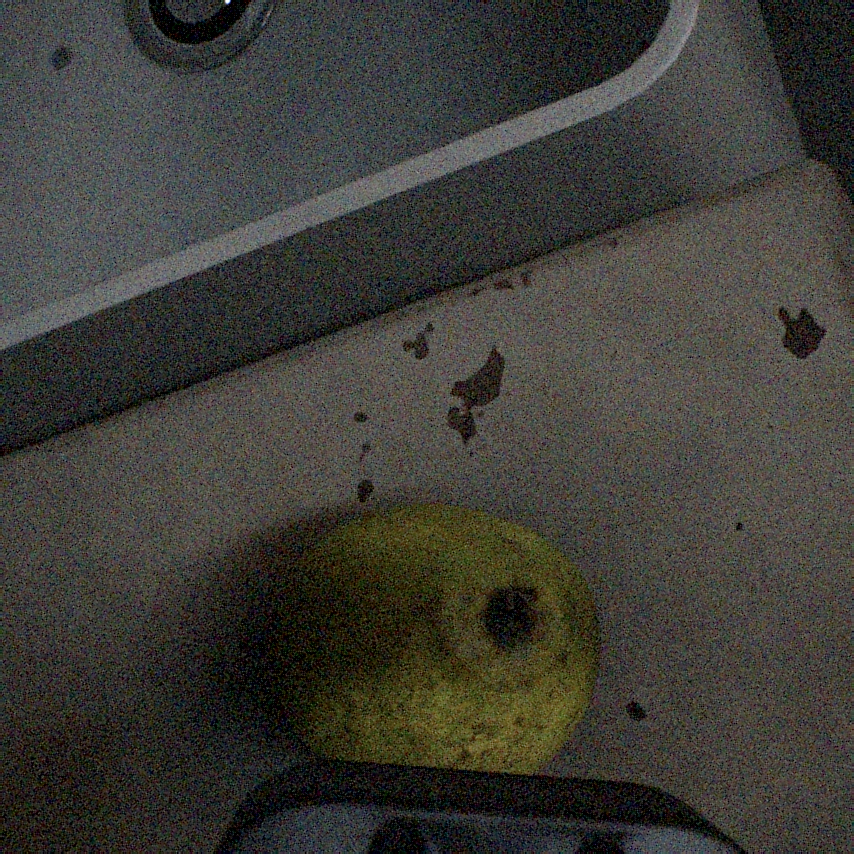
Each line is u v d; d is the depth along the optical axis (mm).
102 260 907
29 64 946
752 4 750
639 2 820
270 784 159
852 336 404
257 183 880
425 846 143
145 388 621
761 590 402
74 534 473
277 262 530
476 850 143
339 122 869
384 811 143
